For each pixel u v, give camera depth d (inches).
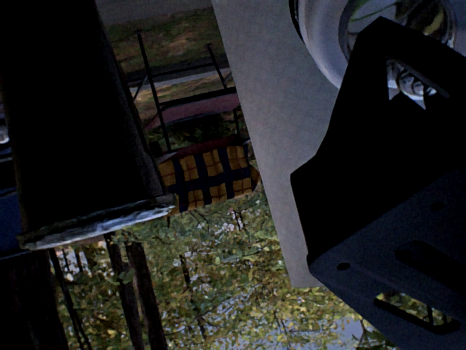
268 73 18.91
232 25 19.62
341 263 6.36
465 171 5.53
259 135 19.67
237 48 19.65
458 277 7.83
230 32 19.80
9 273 187.46
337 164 8.19
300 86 18.47
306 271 19.14
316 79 18.34
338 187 6.26
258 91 19.27
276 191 19.54
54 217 16.48
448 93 7.60
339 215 6.12
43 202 16.64
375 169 6.03
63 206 16.44
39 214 16.69
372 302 6.80
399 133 6.00
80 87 16.93
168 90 213.65
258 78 19.18
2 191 143.15
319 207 6.33
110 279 374.57
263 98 19.17
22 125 17.00
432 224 5.99
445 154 6.03
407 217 5.87
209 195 163.52
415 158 5.78
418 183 5.66
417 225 5.97
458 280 7.87
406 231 6.01
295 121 18.62
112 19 22.82
